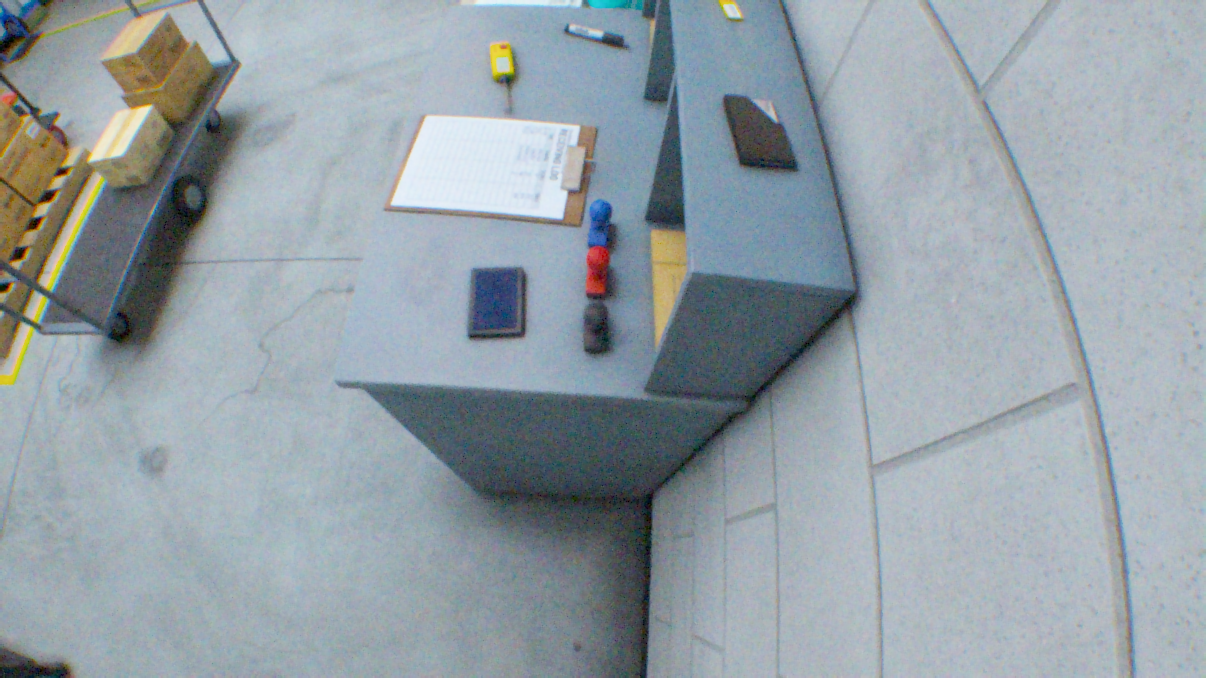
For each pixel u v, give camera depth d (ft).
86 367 5.427
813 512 1.567
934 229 0.996
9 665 3.457
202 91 5.783
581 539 5.082
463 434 3.011
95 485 4.971
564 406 2.402
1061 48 0.582
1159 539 0.472
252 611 4.689
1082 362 0.621
